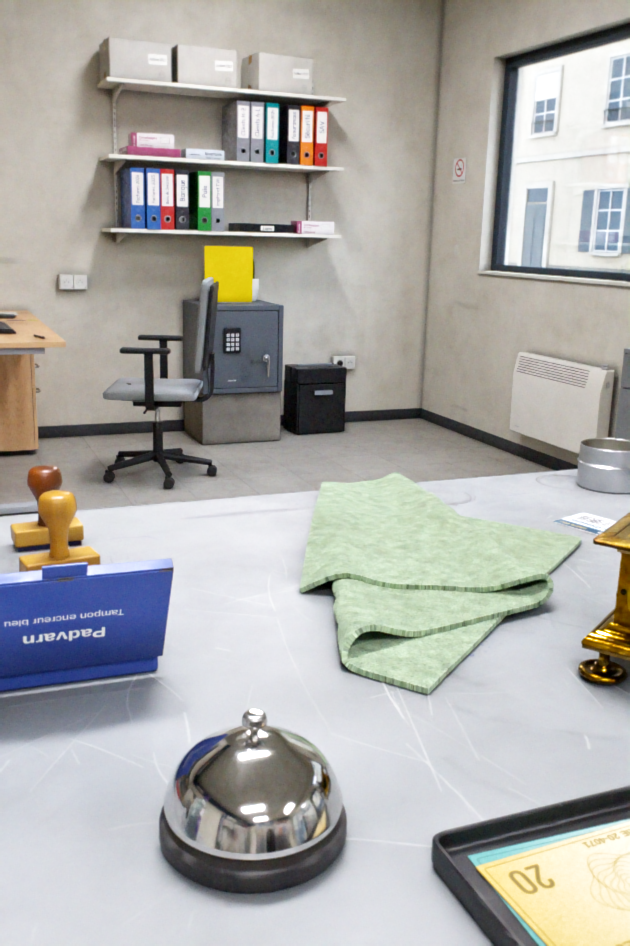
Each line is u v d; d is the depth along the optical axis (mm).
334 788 411
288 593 712
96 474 4655
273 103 5158
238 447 5332
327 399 5728
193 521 883
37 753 485
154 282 5460
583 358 4717
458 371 5855
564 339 4848
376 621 626
